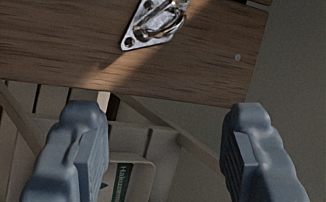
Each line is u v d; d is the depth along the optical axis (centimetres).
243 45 41.2
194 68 40.3
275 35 65.3
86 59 36.6
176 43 38.8
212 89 41.7
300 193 17.6
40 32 34.6
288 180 18.4
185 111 83.2
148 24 36.7
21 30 34.0
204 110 78.7
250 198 19.8
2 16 33.2
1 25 33.4
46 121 67.3
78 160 19.7
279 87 64.4
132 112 98.5
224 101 42.6
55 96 100.4
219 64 41.0
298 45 61.5
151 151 75.2
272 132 21.1
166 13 36.9
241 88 42.8
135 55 37.9
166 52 38.8
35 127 63.0
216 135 75.7
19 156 67.7
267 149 20.2
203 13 38.7
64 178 19.1
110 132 71.6
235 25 40.2
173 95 40.5
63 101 101.4
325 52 57.3
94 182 20.7
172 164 77.6
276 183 18.2
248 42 41.3
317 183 57.7
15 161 67.7
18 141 66.8
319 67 58.2
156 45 38.3
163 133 74.8
